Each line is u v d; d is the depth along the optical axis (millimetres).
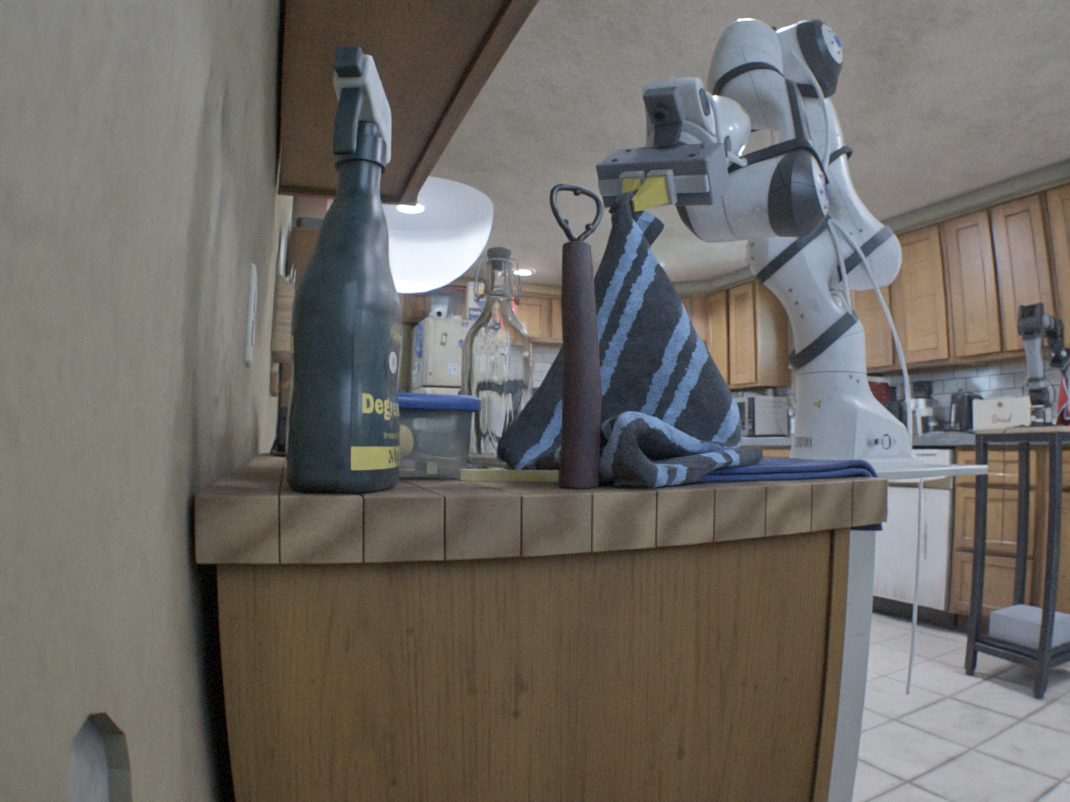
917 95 2027
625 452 427
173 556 268
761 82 804
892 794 1369
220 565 326
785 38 916
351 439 353
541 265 4632
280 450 2743
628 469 427
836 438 906
